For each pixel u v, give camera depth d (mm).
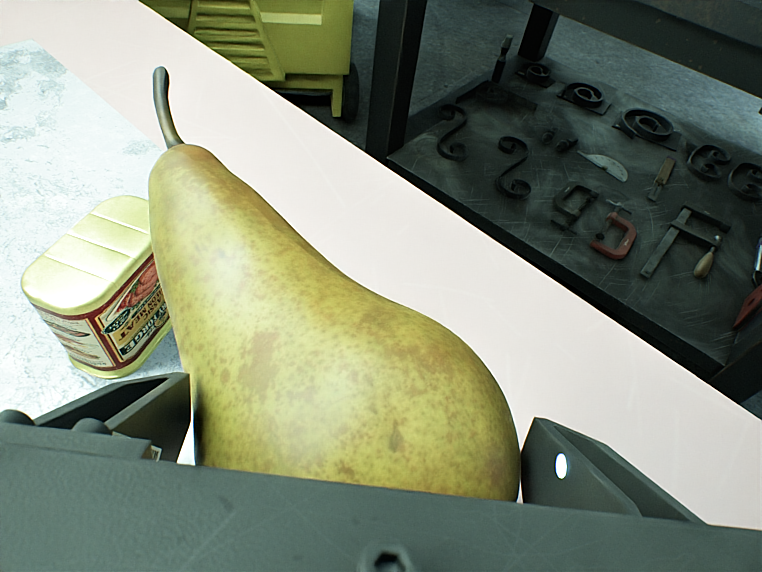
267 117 564
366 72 2071
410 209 491
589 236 1260
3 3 666
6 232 414
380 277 431
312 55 1567
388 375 97
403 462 90
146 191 464
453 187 1324
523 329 412
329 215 473
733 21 709
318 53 1565
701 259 1224
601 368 395
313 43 1537
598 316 430
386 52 1177
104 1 701
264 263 118
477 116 1564
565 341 409
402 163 1367
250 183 489
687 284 1189
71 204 443
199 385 113
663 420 372
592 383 386
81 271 296
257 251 120
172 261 123
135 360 344
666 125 1625
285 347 105
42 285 287
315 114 1833
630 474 95
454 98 1619
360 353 100
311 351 102
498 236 1288
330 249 445
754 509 336
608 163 1475
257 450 96
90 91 556
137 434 86
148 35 653
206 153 140
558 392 377
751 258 1276
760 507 337
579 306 435
